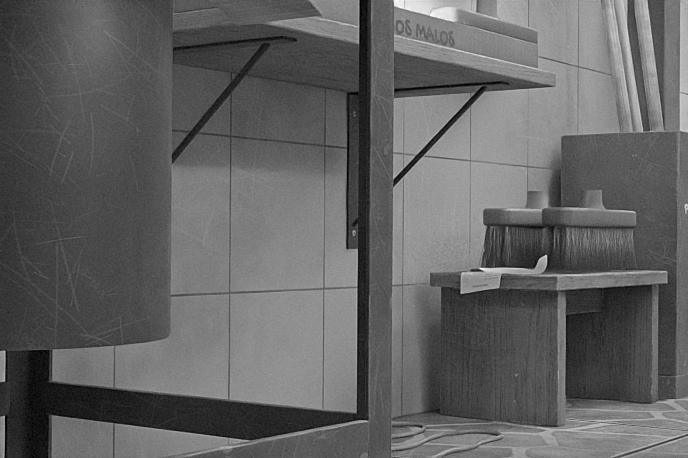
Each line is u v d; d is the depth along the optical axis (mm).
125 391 1109
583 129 2481
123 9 846
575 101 2453
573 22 2446
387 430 951
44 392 1175
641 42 2399
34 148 805
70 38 818
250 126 1685
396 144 1961
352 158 1862
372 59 935
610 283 2000
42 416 1176
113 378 1489
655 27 2509
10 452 1169
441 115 2065
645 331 2160
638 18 2402
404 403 1979
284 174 1742
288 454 857
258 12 1162
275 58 1511
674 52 2535
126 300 849
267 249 1713
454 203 2097
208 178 1619
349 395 1863
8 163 801
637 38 2530
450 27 1598
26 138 804
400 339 1970
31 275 804
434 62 1536
